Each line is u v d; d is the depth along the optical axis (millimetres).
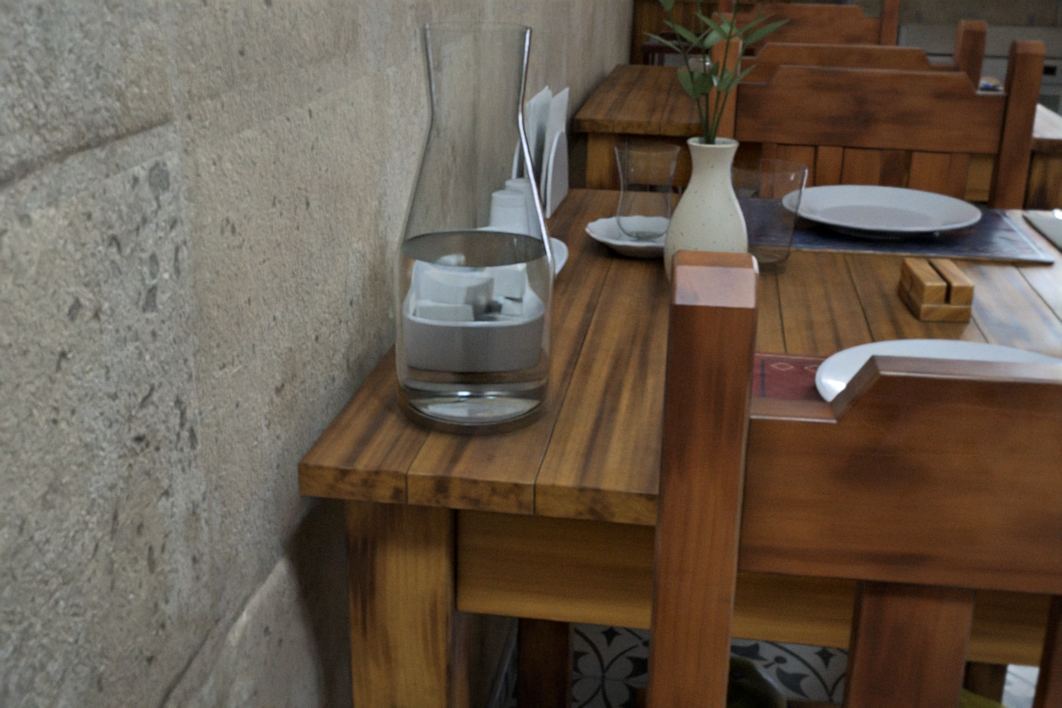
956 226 1189
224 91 624
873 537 507
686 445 487
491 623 1608
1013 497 494
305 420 785
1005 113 1468
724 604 509
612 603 743
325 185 795
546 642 1555
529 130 1277
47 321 467
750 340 470
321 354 810
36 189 457
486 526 738
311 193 768
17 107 437
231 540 672
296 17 718
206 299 619
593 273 1098
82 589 509
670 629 516
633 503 683
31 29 443
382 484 703
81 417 498
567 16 1975
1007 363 494
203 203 605
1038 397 479
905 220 1266
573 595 745
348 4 817
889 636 526
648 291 1048
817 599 721
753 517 511
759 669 948
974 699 941
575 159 2218
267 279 700
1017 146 1471
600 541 730
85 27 481
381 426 760
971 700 939
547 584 745
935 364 492
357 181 866
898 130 1502
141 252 541
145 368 553
